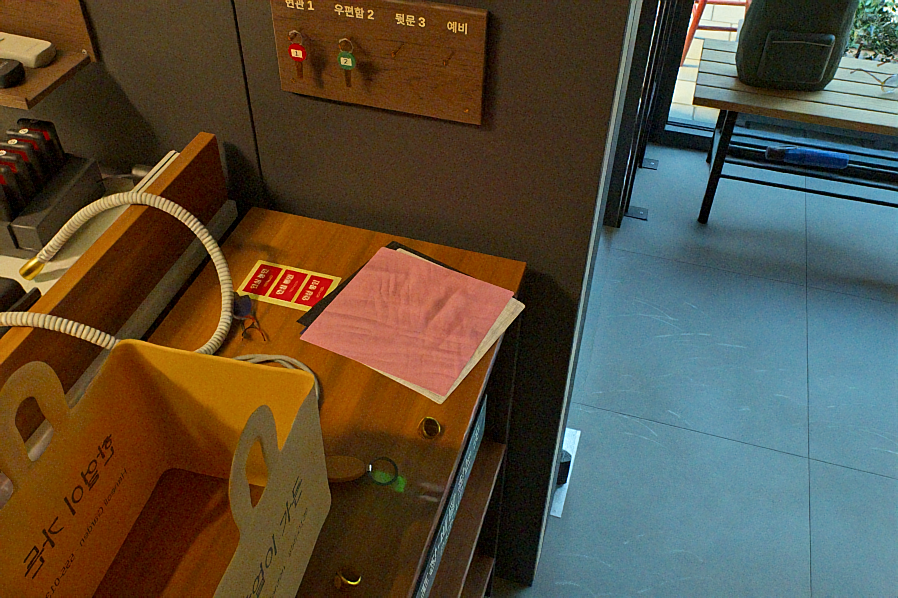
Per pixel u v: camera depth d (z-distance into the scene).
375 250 1.221
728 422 2.170
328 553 0.868
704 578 1.854
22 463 0.689
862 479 2.049
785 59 2.422
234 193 1.324
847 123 2.411
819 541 1.925
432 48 1.042
